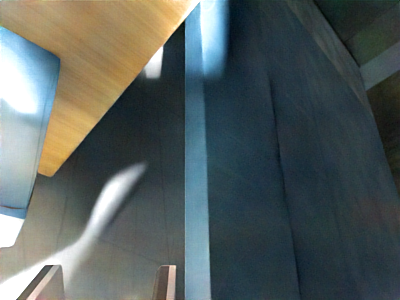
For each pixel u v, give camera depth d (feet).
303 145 1.948
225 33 1.669
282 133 1.781
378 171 3.158
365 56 4.152
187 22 1.638
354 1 3.560
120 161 1.717
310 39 2.905
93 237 1.465
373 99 4.772
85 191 1.511
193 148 1.284
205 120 1.280
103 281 1.432
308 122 2.147
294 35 2.576
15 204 0.665
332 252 1.748
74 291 1.328
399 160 6.067
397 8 3.636
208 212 1.112
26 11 0.768
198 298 1.027
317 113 2.351
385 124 5.230
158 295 0.386
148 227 1.709
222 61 1.545
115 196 1.622
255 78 1.758
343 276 1.750
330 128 2.464
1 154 0.684
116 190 1.639
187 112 1.395
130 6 0.763
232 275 1.094
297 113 2.052
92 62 0.888
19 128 0.727
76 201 1.463
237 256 1.147
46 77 0.815
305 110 2.182
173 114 2.167
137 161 1.803
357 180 2.536
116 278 1.481
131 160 1.774
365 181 2.696
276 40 2.218
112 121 1.766
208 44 1.499
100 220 1.519
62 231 1.373
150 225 1.723
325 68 2.958
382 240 2.499
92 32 0.815
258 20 2.088
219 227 1.127
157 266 1.669
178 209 1.912
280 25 2.394
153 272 1.639
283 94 1.983
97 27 0.804
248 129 1.512
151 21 0.794
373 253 2.241
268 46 2.066
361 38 3.937
